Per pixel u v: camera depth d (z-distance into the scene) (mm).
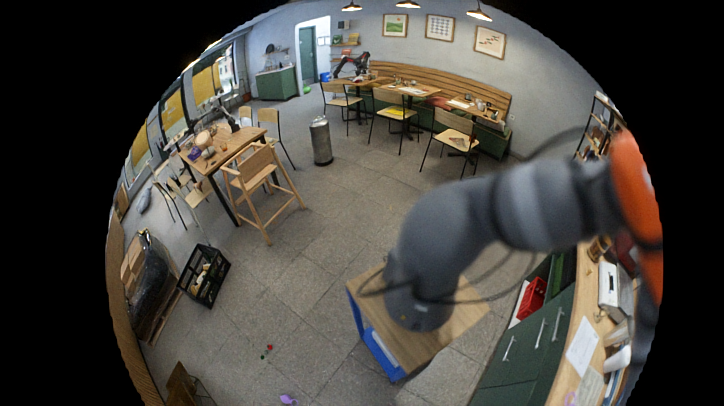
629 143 68
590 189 175
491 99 2293
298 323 1526
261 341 1433
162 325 1331
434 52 2130
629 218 118
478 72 2086
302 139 2802
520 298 1539
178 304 1492
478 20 1232
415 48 2194
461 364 1410
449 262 398
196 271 1686
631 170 82
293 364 1372
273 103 3942
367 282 726
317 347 1447
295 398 1249
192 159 1484
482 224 402
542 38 794
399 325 725
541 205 227
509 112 2328
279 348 1421
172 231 1946
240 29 1585
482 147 2646
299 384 1304
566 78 1228
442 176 2390
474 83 2246
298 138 2826
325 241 1889
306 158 2529
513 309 1618
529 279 1593
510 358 1073
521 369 871
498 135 2354
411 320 683
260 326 1490
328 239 1900
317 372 1358
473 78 2212
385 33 2097
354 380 1347
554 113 1857
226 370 1279
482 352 1450
